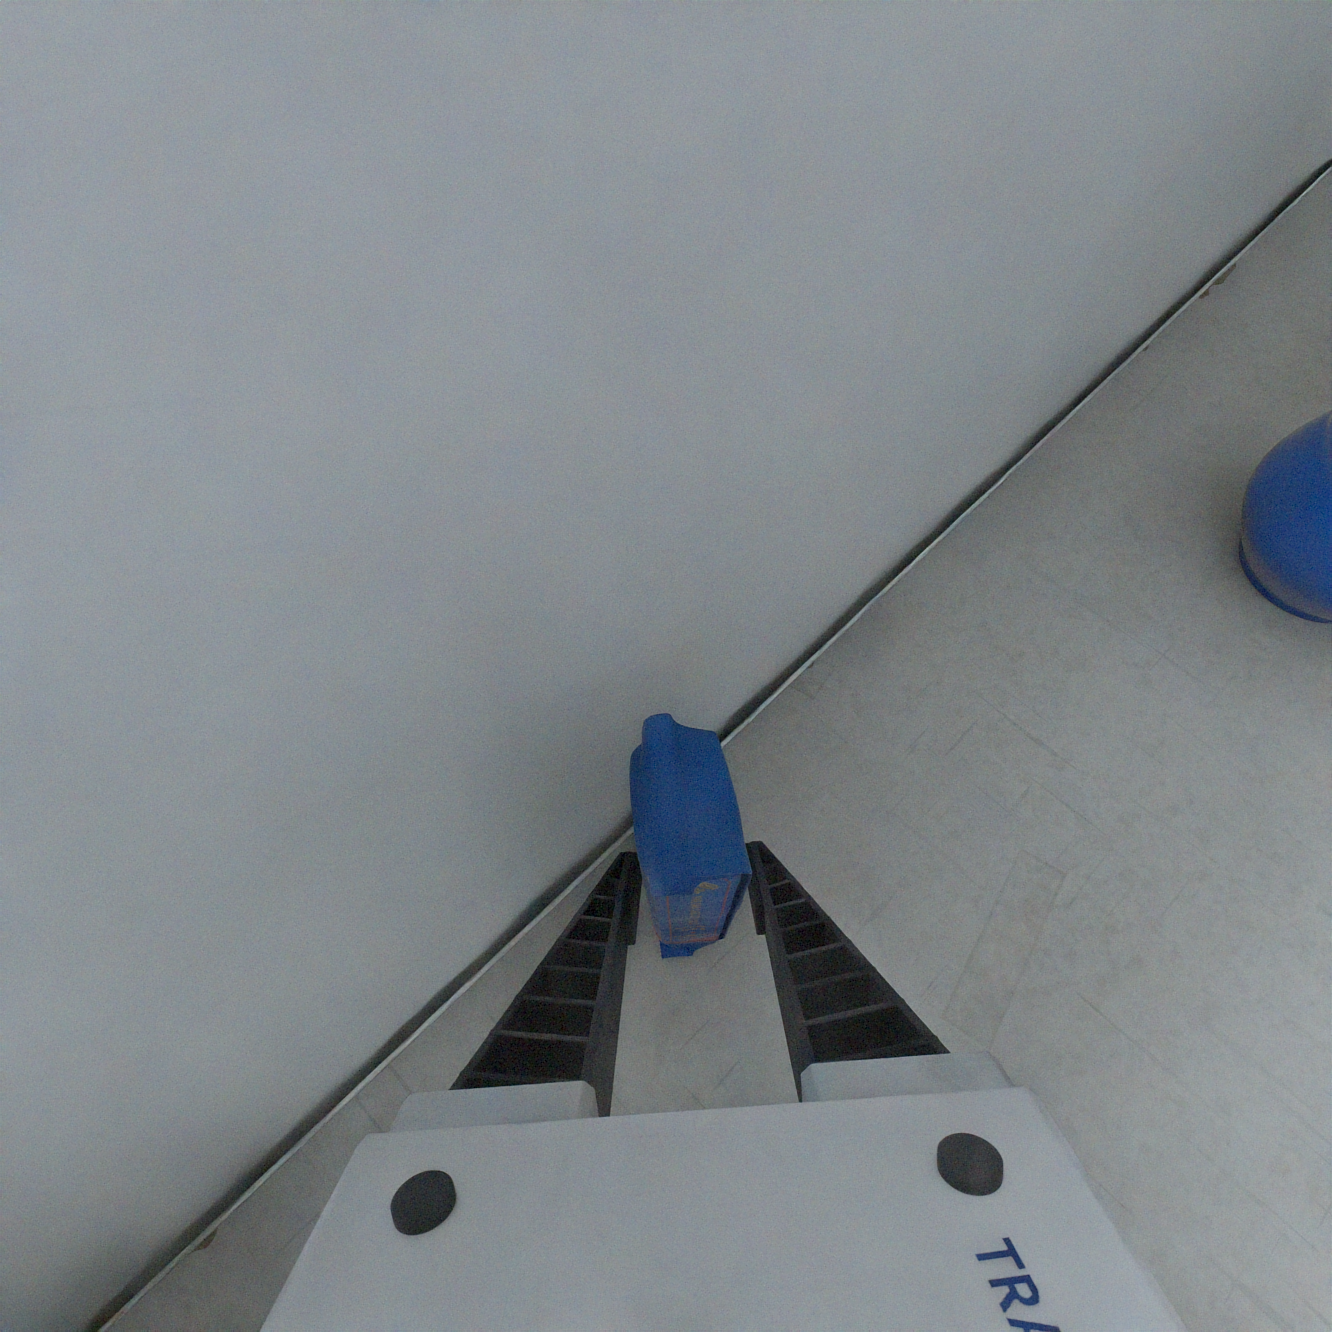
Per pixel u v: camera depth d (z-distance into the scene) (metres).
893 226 0.129
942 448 0.246
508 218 0.075
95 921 0.101
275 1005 0.161
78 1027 0.114
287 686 0.097
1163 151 0.206
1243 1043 0.236
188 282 0.058
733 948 0.248
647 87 0.076
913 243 0.139
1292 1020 0.238
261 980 0.148
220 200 0.056
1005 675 0.288
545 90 0.069
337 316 0.069
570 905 0.254
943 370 0.197
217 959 0.130
